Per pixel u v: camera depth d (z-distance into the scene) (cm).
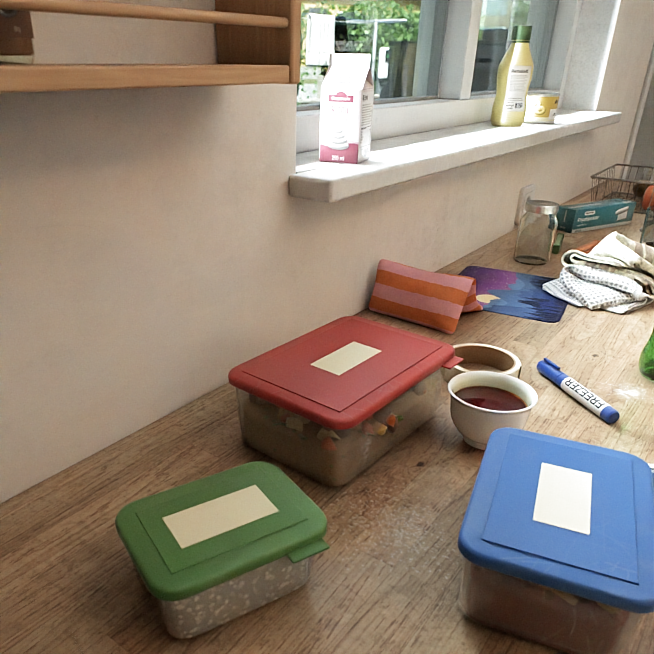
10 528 51.2
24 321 51.0
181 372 68.2
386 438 60.4
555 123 135.8
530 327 91.2
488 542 40.1
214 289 68.4
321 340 65.7
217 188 64.1
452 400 61.2
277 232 74.3
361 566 47.8
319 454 55.5
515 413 57.6
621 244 103.4
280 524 42.7
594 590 36.7
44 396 54.8
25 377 52.7
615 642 39.4
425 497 55.5
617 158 211.3
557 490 44.7
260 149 67.5
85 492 55.6
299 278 80.9
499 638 42.0
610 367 79.5
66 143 49.3
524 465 47.5
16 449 54.1
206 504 44.5
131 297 59.3
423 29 122.6
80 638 41.6
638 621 43.4
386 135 105.2
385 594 45.4
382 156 86.5
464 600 44.2
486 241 133.0
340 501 54.8
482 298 101.7
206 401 70.5
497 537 40.3
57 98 47.6
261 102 65.5
